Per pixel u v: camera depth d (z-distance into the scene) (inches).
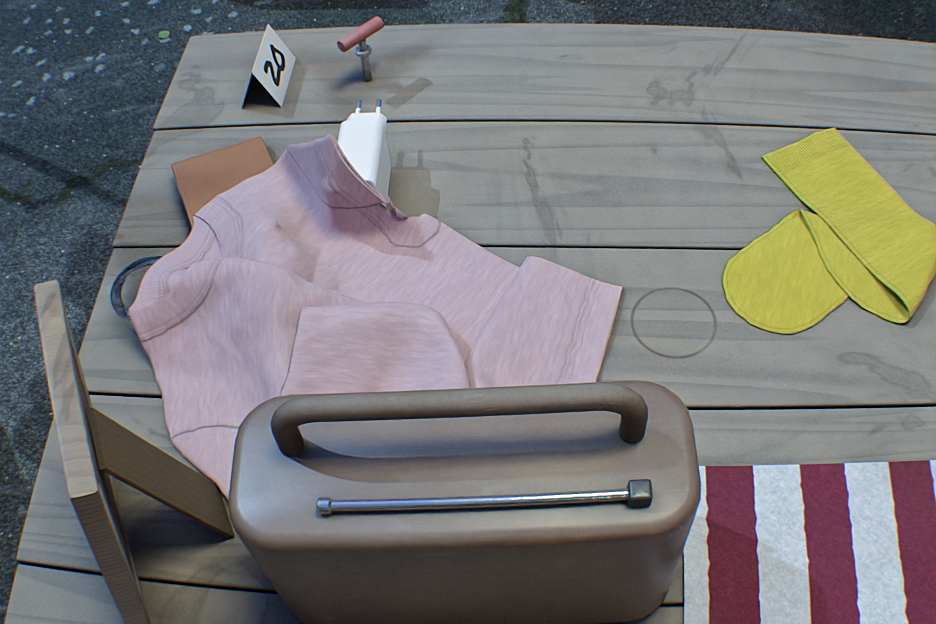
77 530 25.68
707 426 26.74
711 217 31.38
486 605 21.68
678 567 24.27
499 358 27.78
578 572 20.10
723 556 24.21
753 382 27.48
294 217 31.39
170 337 28.61
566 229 31.38
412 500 18.99
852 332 28.29
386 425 20.39
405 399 18.69
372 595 21.07
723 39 37.00
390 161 33.71
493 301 29.55
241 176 32.72
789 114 34.22
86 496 17.81
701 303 29.29
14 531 57.12
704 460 26.10
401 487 19.49
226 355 28.28
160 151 34.90
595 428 20.06
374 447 20.08
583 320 28.67
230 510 19.46
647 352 28.34
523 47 37.14
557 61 36.51
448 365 26.45
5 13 93.91
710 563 24.11
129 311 28.42
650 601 22.15
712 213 31.48
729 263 30.06
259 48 38.21
